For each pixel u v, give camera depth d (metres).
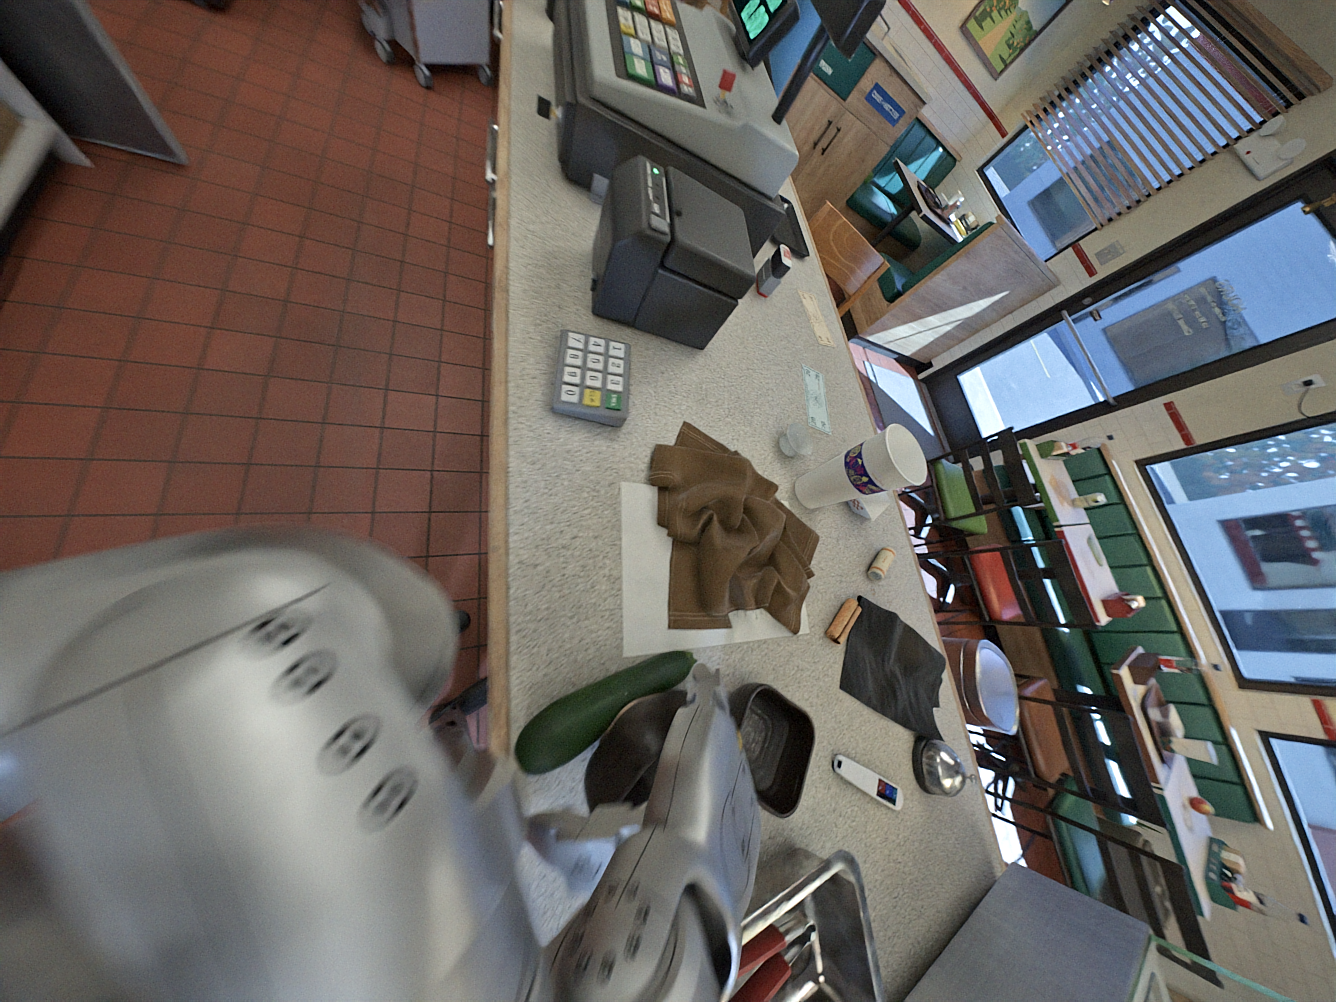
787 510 0.529
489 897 0.074
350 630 0.074
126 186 0.949
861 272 1.313
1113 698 1.641
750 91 0.526
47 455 0.749
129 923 0.053
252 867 0.056
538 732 0.268
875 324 2.538
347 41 1.439
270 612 0.068
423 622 0.100
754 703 0.397
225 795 0.057
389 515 1.028
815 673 0.467
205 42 1.163
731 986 0.114
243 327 0.990
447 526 1.090
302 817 0.060
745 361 0.596
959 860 0.491
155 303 0.912
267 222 1.097
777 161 0.543
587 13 0.468
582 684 0.332
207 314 0.959
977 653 1.277
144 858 0.053
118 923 0.053
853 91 2.041
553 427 0.395
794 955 0.326
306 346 1.051
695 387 0.520
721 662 0.406
